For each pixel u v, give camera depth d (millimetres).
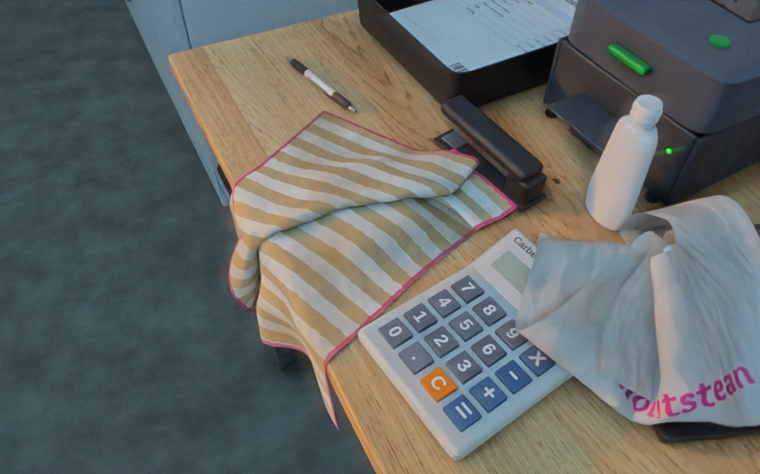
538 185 594
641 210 613
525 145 677
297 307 528
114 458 1190
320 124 693
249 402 1274
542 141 682
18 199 1651
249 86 740
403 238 565
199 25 1104
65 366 1320
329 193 593
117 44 2165
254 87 739
